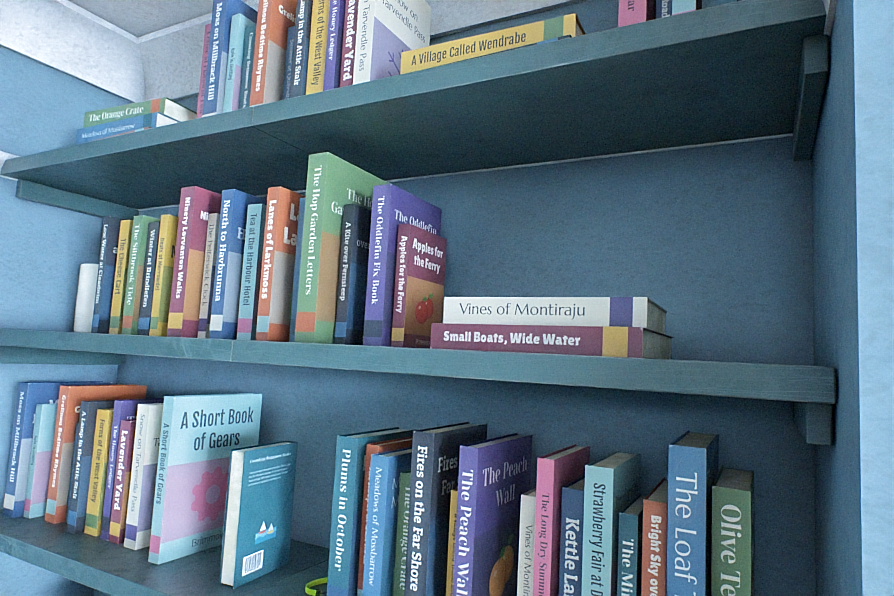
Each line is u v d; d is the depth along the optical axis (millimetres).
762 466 695
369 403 969
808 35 508
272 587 802
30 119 1141
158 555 864
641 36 546
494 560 679
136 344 847
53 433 1084
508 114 703
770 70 569
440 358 609
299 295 776
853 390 373
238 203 888
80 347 911
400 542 709
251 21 944
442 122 738
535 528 616
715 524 546
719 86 607
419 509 675
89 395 1080
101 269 1034
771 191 723
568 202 845
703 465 536
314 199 782
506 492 710
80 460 991
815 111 576
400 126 758
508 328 632
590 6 862
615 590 593
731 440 713
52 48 1161
